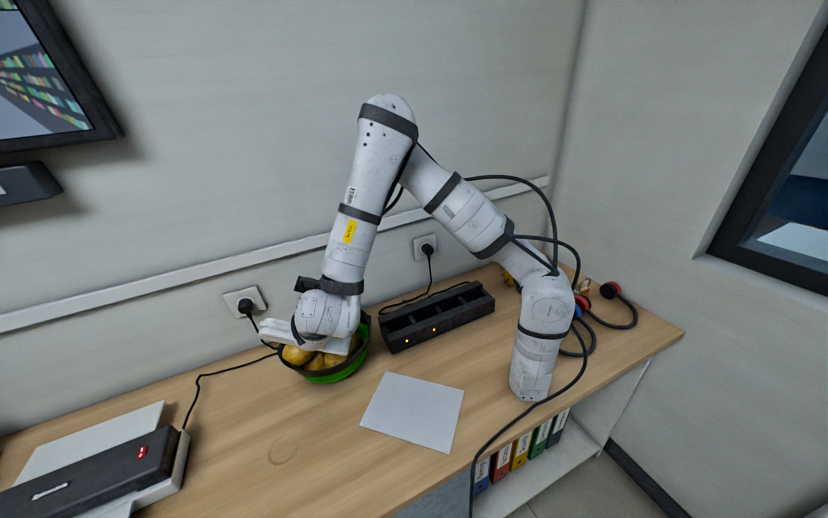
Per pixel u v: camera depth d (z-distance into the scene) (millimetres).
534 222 1198
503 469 1133
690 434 951
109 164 581
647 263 913
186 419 693
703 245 795
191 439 678
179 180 640
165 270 709
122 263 666
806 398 680
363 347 731
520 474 1186
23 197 516
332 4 612
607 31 823
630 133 848
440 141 858
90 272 649
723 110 662
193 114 600
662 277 885
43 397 725
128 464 560
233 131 640
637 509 1141
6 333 635
